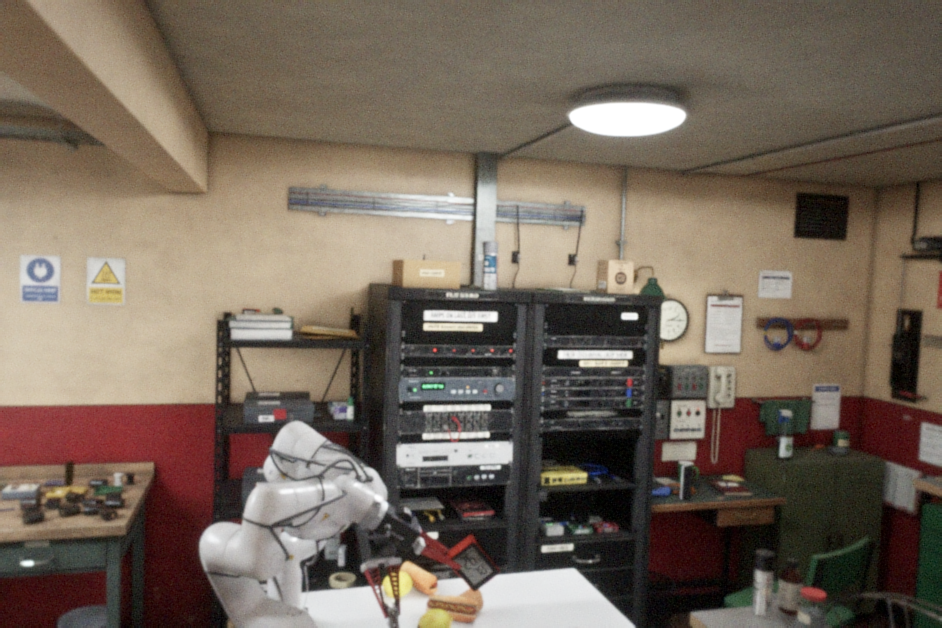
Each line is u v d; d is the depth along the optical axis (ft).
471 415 9.743
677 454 12.837
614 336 10.239
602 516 11.283
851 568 9.519
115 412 10.357
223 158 10.516
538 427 10.035
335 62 6.635
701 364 12.760
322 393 11.118
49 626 10.313
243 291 10.711
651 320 10.390
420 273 9.605
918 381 12.664
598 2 4.927
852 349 13.702
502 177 11.652
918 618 11.469
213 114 9.218
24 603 10.207
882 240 13.475
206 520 10.788
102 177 10.112
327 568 10.612
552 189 11.892
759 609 6.764
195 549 10.773
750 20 5.157
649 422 10.491
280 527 4.222
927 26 5.141
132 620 10.350
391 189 11.191
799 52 5.832
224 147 10.509
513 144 10.557
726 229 12.807
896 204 13.190
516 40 5.804
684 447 12.865
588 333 10.129
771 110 7.846
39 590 10.247
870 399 13.665
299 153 10.793
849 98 7.214
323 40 5.996
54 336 10.084
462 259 11.566
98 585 10.450
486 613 6.892
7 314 9.912
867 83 6.653
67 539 8.472
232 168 10.557
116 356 10.312
